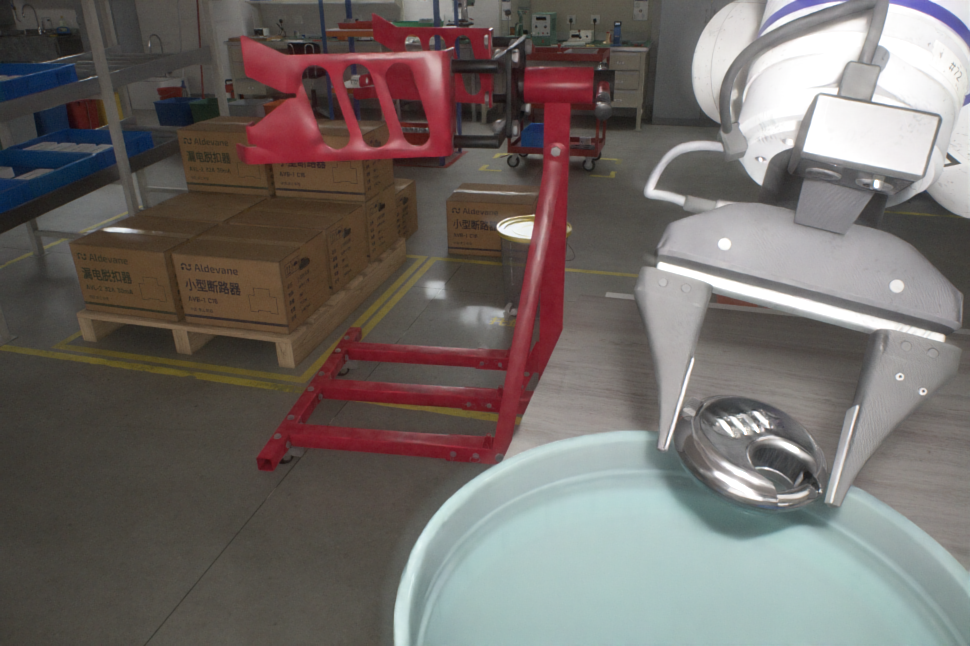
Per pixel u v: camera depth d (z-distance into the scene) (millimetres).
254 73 1539
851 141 249
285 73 1546
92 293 2963
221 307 2805
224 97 4300
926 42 305
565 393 1099
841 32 312
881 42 305
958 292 304
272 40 7498
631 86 6743
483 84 2313
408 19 7759
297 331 2802
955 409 1041
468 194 3879
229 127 3440
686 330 332
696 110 6959
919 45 304
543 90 1886
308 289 2887
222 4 7994
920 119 243
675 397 329
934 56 305
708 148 357
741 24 530
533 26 6875
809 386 1106
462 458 2109
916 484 890
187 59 4007
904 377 306
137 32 8614
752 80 351
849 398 1073
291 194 3403
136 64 3959
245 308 2777
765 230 326
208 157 3443
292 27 8140
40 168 3639
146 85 8388
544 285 2147
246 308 2775
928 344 307
